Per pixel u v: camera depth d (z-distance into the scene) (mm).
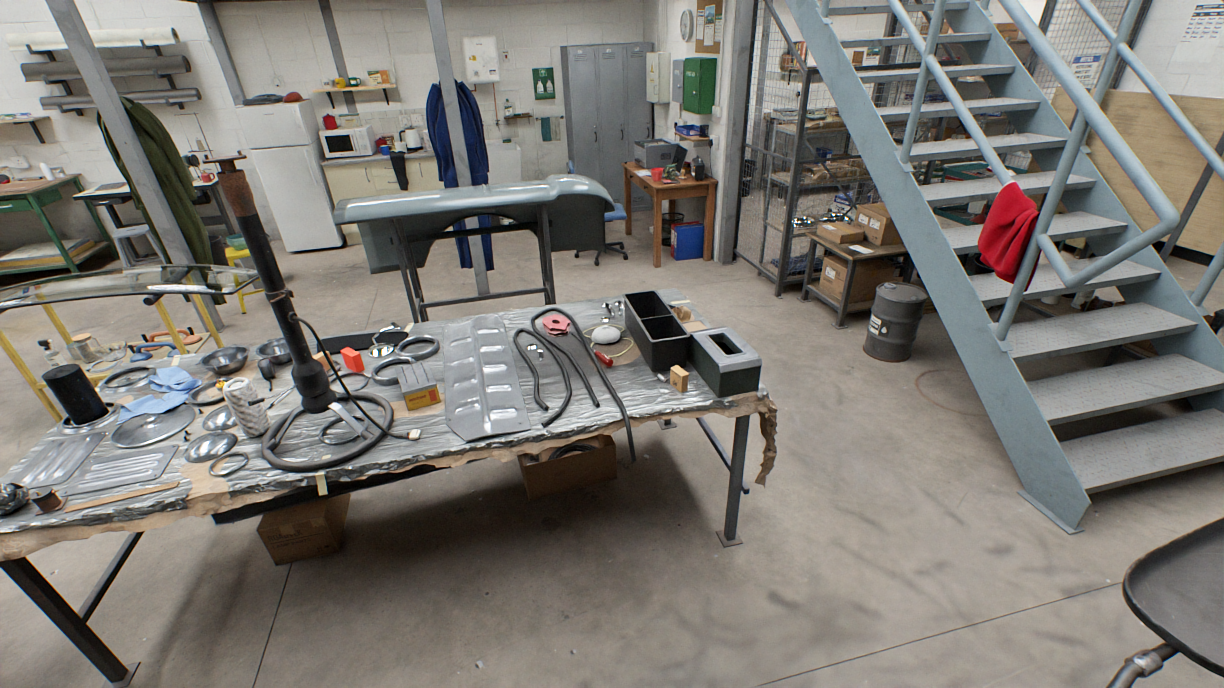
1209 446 2465
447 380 2043
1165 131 2775
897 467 2687
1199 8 4449
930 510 2444
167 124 5527
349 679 1901
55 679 1944
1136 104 2877
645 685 1842
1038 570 2158
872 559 2235
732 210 4809
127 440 1791
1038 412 2383
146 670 1959
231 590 2235
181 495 1577
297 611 2139
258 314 4558
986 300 2627
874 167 3128
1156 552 643
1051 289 2694
